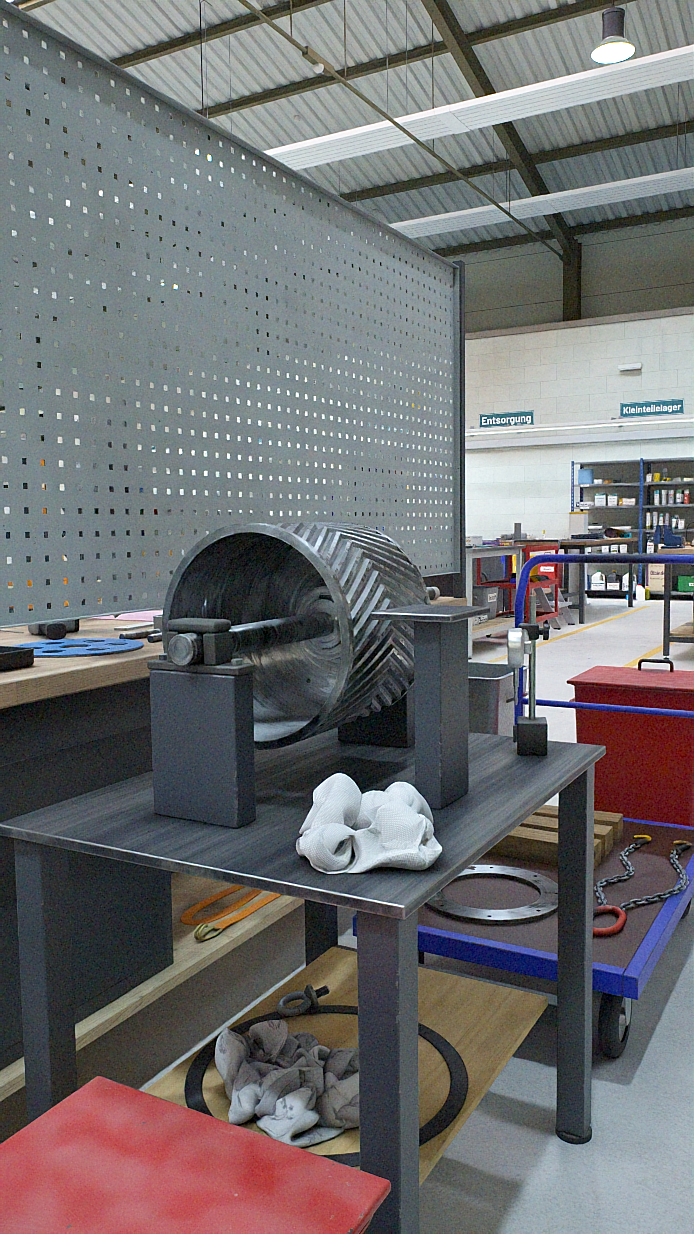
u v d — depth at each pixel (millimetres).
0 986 1556
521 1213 1516
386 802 1157
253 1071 1367
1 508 1452
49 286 1520
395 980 1003
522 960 1928
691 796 2788
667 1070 1906
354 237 2364
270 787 1427
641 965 1866
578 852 1639
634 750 2850
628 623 10438
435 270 2784
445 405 2877
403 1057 1019
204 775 1250
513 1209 1525
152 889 1876
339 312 2312
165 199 1752
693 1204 1531
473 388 15122
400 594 1446
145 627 2216
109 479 1650
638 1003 2174
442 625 1283
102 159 1611
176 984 1894
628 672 3049
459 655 1337
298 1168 860
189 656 1223
